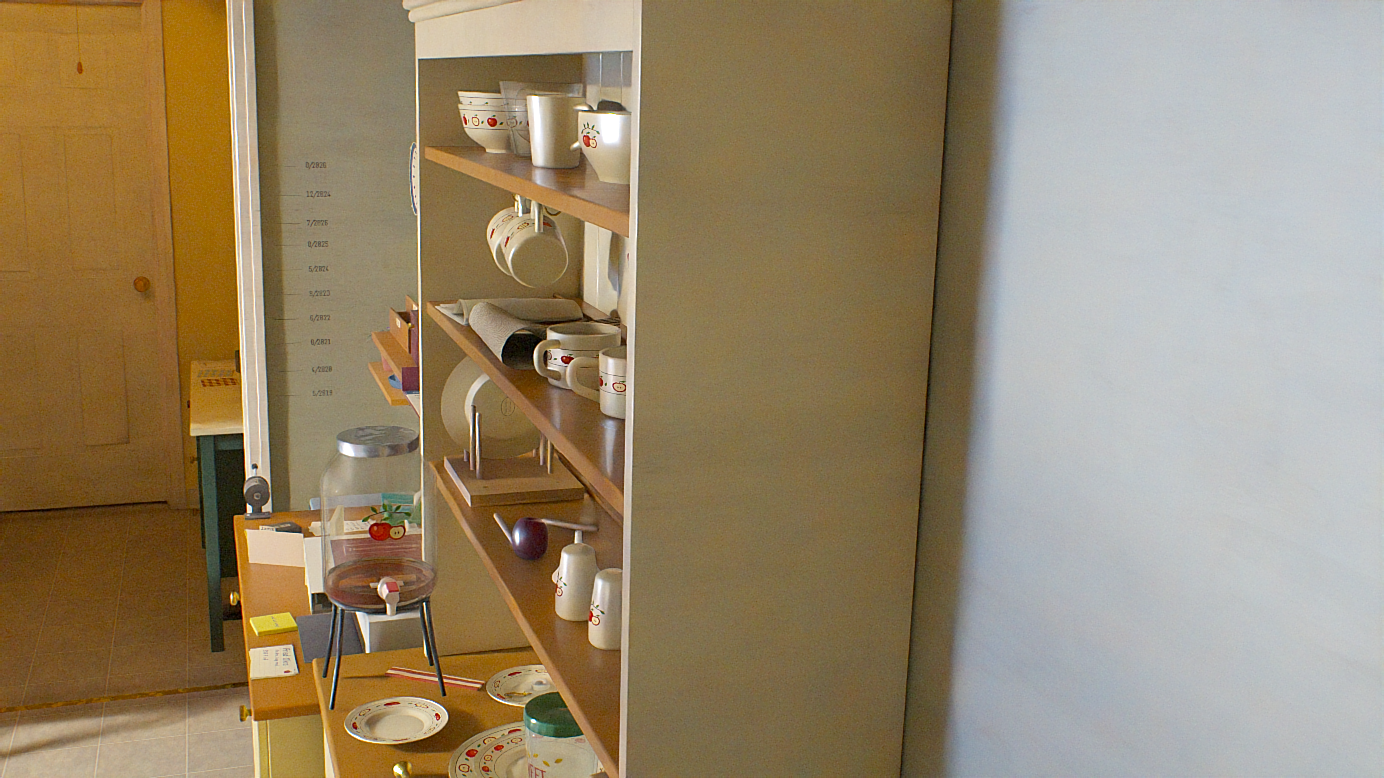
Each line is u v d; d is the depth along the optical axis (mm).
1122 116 925
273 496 3960
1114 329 944
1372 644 742
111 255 5512
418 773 1898
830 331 1145
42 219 5395
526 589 1665
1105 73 940
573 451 1325
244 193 3742
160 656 4285
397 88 3831
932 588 1202
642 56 1041
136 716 3882
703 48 1055
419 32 2037
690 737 1184
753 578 1171
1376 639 739
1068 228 989
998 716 1108
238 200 3742
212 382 4748
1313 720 785
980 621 1128
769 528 1166
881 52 1106
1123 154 926
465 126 1956
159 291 5521
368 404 3996
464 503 1991
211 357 5645
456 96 2098
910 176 1139
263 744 2364
